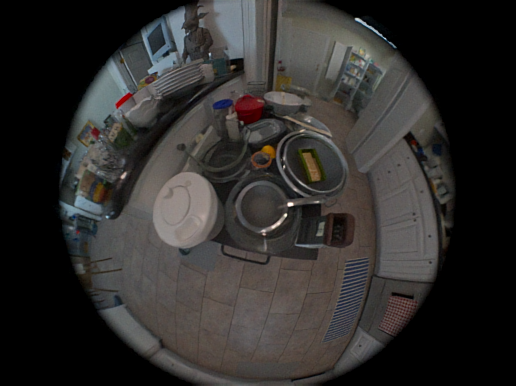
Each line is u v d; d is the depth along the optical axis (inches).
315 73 69.48
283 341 17.42
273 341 17.75
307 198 11.50
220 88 16.88
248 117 21.91
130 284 20.63
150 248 32.02
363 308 18.09
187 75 7.74
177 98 10.88
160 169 10.32
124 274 21.97
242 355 13.08
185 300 24.74
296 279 30.10
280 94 24.15
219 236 14.59
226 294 27.84
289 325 21.48
